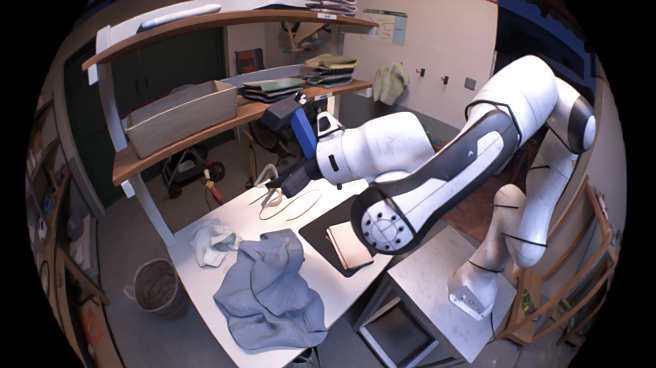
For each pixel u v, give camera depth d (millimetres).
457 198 220
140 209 1868
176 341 961
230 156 2733
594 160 526
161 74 1797
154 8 1110
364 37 1595
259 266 551
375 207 247
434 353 1024
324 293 609
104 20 626
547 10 441
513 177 2311
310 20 611
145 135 345
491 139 194
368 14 1437
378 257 716
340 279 649
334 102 1027
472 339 451
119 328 820
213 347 1009
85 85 955
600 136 405
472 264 527
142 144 348
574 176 819
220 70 2374
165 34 290
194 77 2168
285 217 842
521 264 328
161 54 1652
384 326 1227
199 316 1164
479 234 1841
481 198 2284
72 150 1031
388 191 245
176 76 1970
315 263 691
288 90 623
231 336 471
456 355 443
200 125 450
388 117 308
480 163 203
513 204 403
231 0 444
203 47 2027
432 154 297
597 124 418
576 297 706
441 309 556
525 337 766
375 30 704
